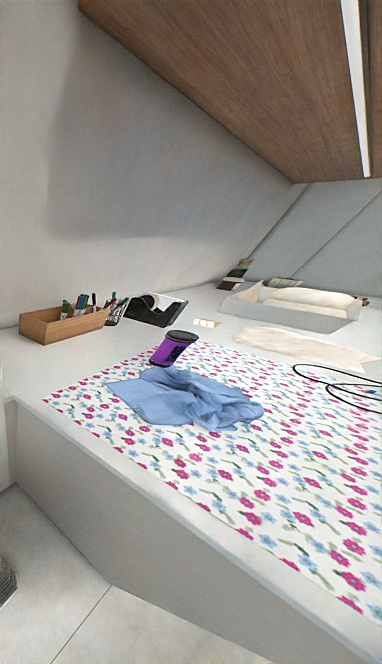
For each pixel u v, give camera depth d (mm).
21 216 490
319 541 236
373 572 215
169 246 932
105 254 737
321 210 1361
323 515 258
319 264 1485
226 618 325
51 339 610
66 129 422
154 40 367
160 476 292
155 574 433
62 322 582
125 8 318
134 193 626
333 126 607
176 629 710
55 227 558
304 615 199
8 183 431
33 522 954
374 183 1203
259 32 345
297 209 1421
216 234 1106
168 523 298
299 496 277
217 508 260
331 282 1490
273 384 492
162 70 433
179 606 433
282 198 1264
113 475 336
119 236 715
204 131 613
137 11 321
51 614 727
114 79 410
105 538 540
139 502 324
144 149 547
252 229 1336
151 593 515
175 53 391
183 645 683
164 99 488
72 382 469
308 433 369
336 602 197
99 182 540
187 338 453
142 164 574
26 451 631
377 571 216
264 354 624
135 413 394
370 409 430
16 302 661
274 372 538
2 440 561
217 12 317
